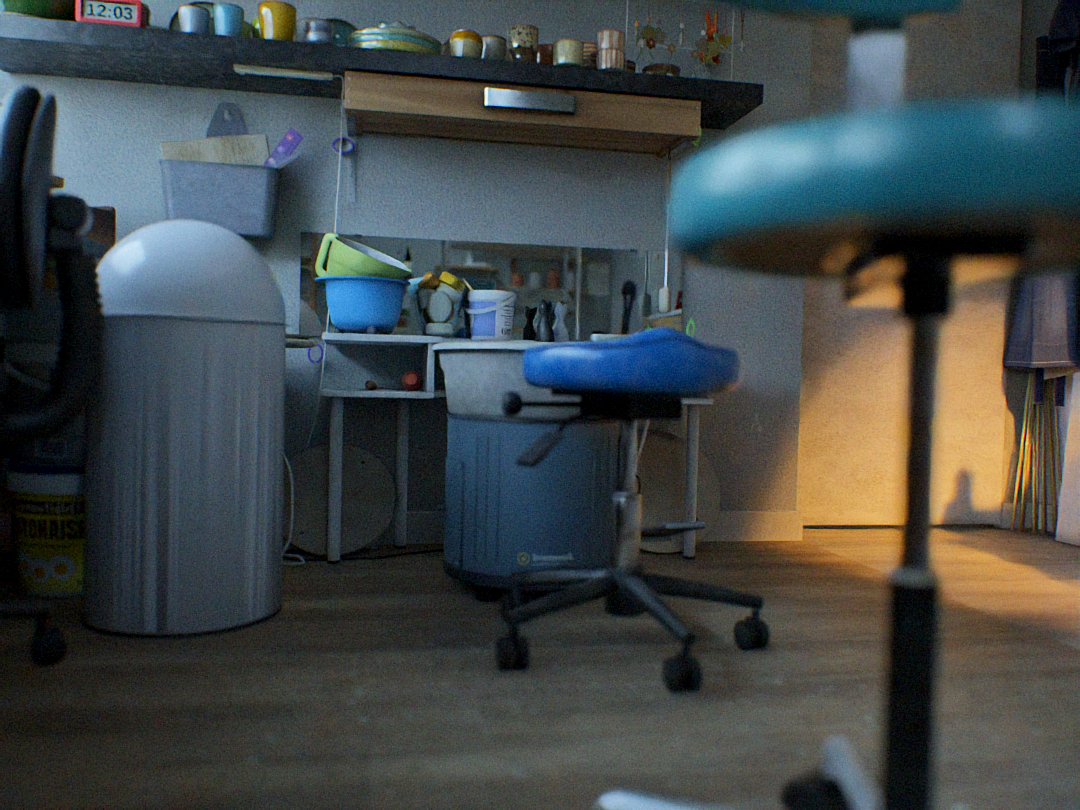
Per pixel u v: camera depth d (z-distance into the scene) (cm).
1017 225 55.1
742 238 61.9
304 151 235.6
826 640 161.7
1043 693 136.5
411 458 243.5
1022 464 299.6
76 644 148.1
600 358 136.4
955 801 100.1
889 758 67.2
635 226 252.7
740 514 259.9
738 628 155.7
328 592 187.2
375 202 239.4
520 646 140.5
